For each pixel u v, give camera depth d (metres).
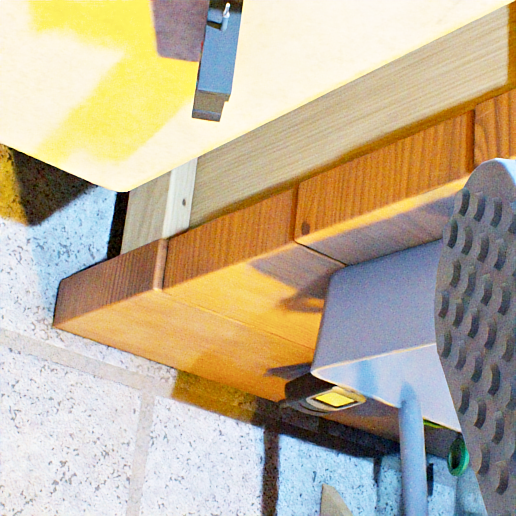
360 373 0.795
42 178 1.007
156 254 0.872
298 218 0.749
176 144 0.701
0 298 0.951
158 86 0.639
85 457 0.968
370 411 1.117
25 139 0.715
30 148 0.726
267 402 1.123
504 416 0.101
